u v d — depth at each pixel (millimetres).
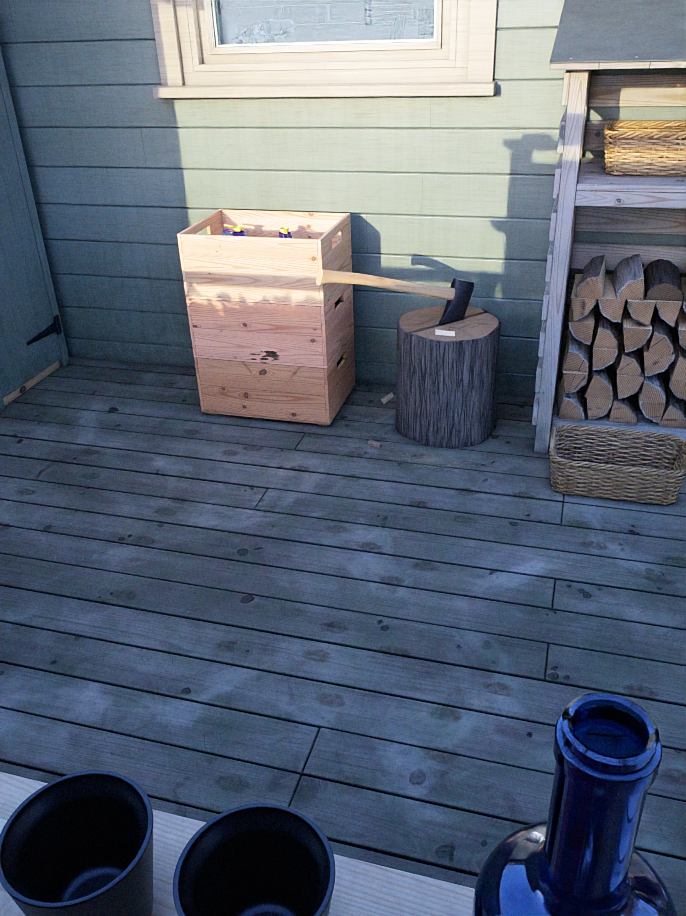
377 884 529
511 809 1555
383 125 2740
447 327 2682
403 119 2712
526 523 2365
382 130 2749
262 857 496
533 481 2560
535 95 2565
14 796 599
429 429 2751
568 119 2191
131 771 1667
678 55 2003
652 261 2642
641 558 2203
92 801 515
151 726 1767
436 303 2999
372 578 2175
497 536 2316
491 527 2355
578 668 1864
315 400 2878
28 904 441
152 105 2931
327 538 2341
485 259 2869
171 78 2842
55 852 513
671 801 1556
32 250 3206
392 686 1839
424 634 1981
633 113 2514
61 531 2425
